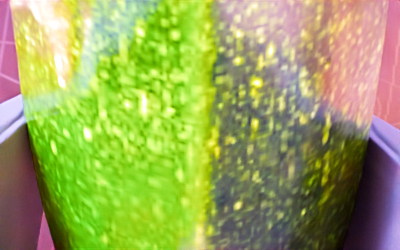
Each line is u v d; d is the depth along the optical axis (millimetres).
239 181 89
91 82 87
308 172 93
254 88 85
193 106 84
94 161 91
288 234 95
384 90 122
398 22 120
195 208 89
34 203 108
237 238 92
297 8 83
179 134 86
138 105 86
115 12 82
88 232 96
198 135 85
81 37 85
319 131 92
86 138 90
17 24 94
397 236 92
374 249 100
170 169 88
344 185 99
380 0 92
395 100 122
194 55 82
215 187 88
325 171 95
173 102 84
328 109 91
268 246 95
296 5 83
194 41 81
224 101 84
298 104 88
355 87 93
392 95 122
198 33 81
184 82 83
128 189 90
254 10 82
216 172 88
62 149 94
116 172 90
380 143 101
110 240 94
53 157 96
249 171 89
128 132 87
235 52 83
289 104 88
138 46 83
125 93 86
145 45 83
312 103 89
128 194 91
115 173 90
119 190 91
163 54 82
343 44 89
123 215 92
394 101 122
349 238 112
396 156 96
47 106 93
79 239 98
